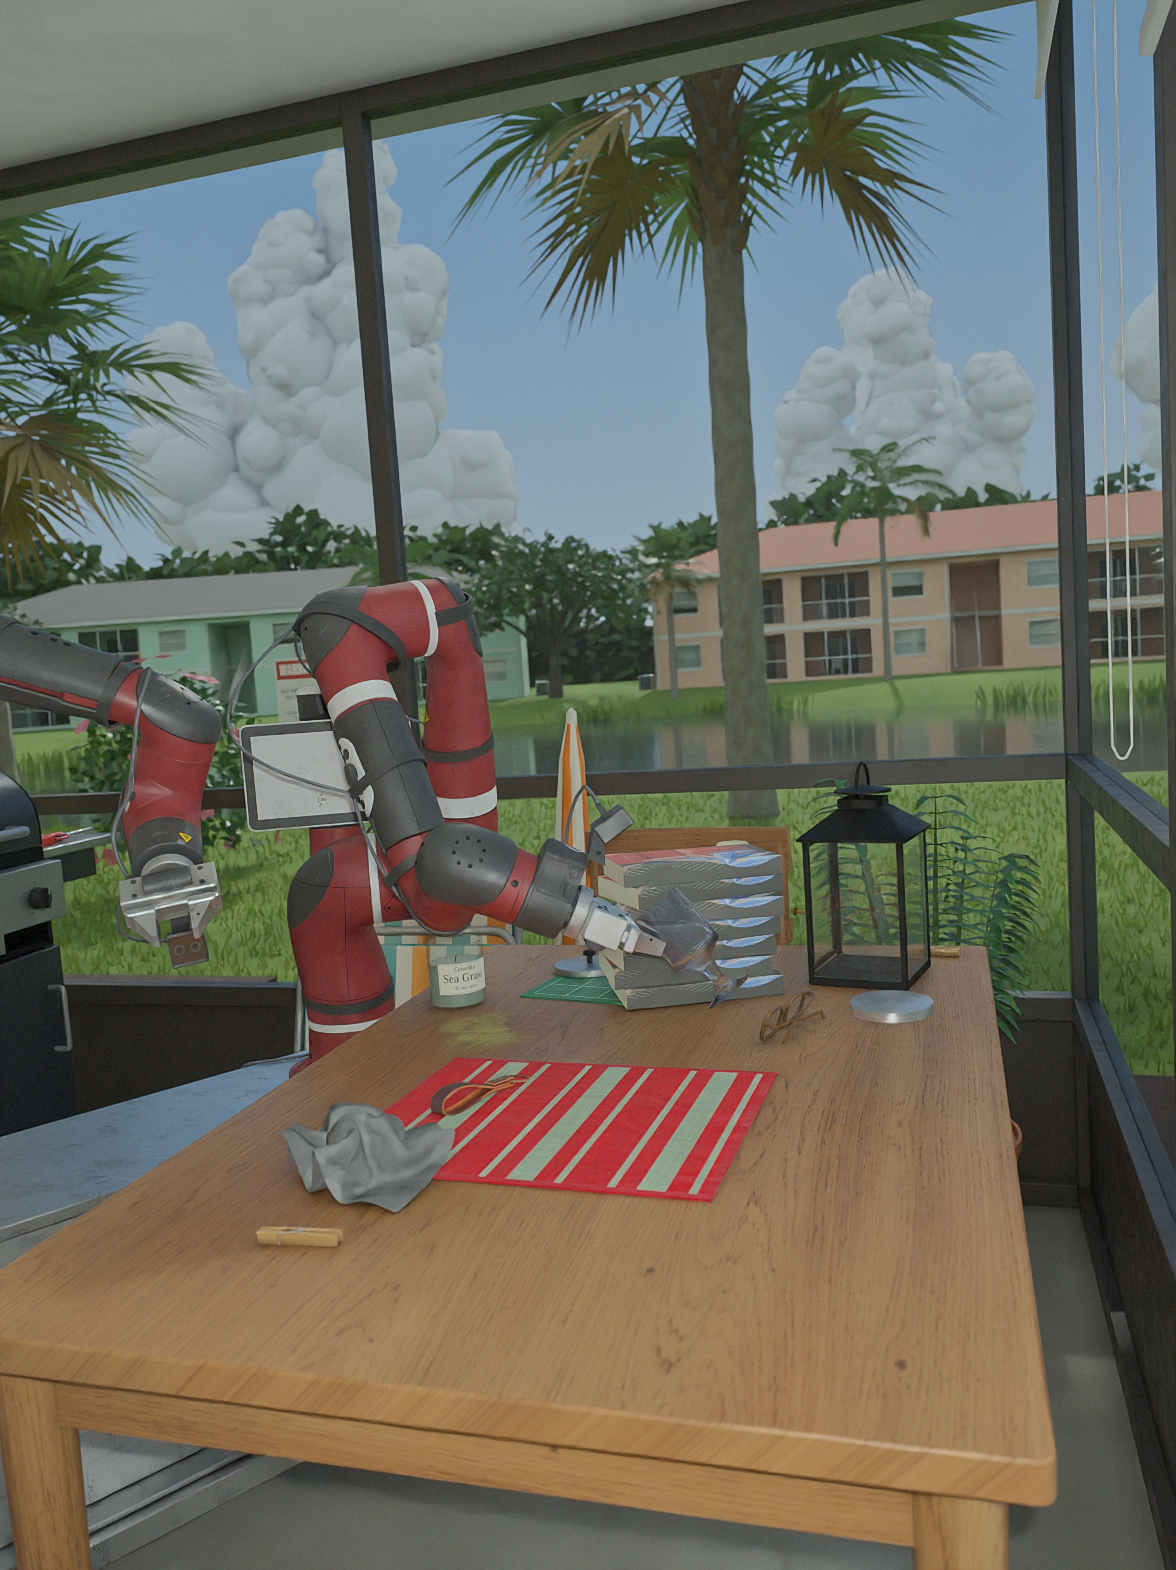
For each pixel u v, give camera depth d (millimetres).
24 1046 2589
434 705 1690
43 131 2762
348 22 2394
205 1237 1007
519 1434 754
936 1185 1012
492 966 1879
